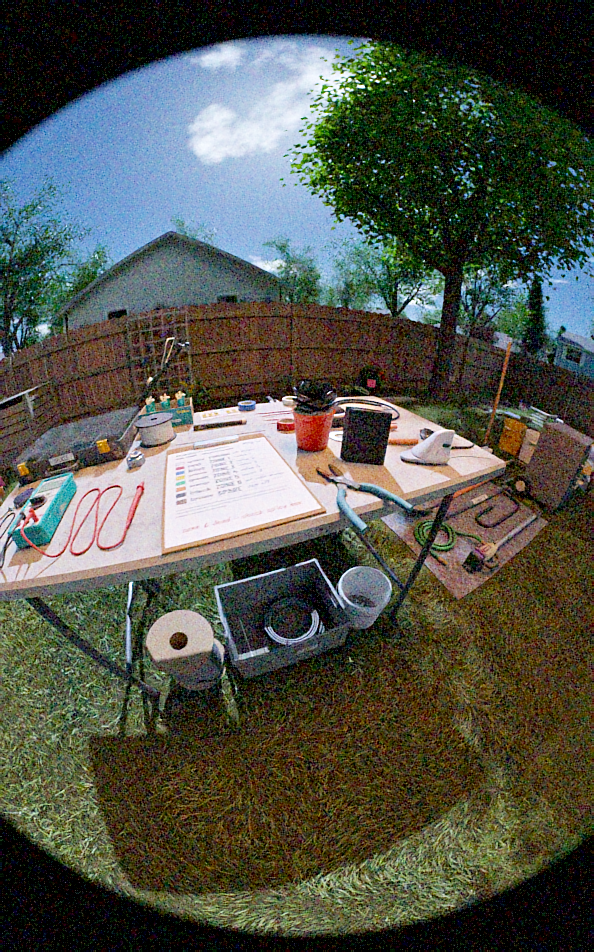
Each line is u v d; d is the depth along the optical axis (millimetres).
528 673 625
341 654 817
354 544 1299
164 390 3200
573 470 1250
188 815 275
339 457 503
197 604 937
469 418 3555
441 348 3995
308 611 931
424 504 1566
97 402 2903
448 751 464
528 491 1623
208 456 485
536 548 1219
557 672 577
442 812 276
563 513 1504
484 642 792
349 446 471
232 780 404
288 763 482
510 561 1155
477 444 2595
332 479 423
